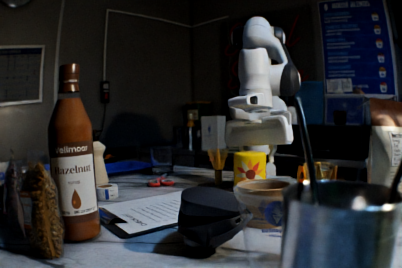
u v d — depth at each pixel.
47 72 1.990
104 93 2.380
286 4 2.330
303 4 2.230
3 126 1.773
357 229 0.171
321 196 0.260
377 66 1.950
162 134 2.951
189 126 2.598
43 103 2.011
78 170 0.435
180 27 2.954
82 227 0.448
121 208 0.642
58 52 2.026
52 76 2.031
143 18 2.592
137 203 0.683
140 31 2.594
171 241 0.469
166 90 2.926
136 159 2.748
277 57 0.951
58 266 0.365
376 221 0.169
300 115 0.254
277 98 1.311
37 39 1.857
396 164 0.465
